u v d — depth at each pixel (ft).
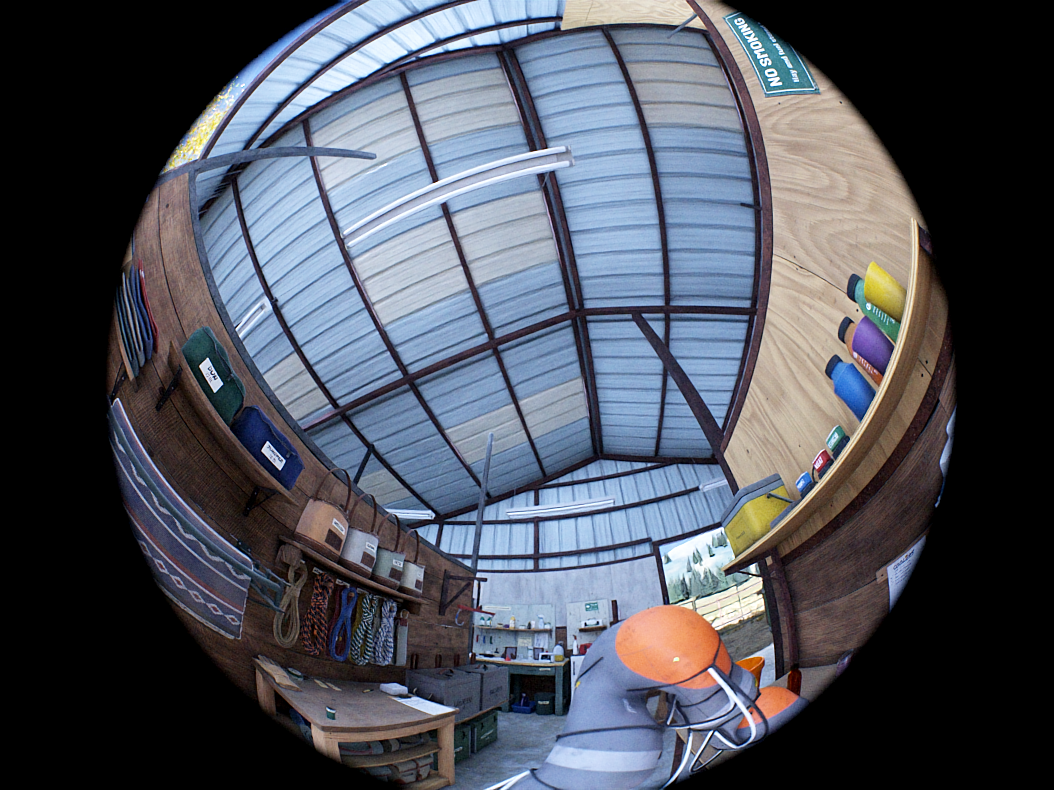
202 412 1.336
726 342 9.853
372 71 3.064
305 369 9.036
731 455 4.088
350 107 4.142
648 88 4.429
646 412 14.106
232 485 1.792
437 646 4.477
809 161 0.782
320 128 4.176
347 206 6.589
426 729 1.139
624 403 14.261
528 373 12.674
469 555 13.609
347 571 2.638
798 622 1.091
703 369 11.175
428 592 5.295
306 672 1.078
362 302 8.634
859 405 0.715
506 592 11.419
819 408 1.765
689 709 0.322
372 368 10.128
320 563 2.695
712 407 12.273
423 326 9.981
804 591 1.317
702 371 11.245
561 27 2.759
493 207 8.335
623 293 10.371
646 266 9.287
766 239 2.072
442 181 3.098
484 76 5.016
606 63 4.112
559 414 14.833
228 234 4.395
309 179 5.298
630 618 0.849
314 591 2.178
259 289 6.441
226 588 0.626
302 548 2.131
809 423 1.954
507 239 9.154
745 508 2.309
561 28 2.824
